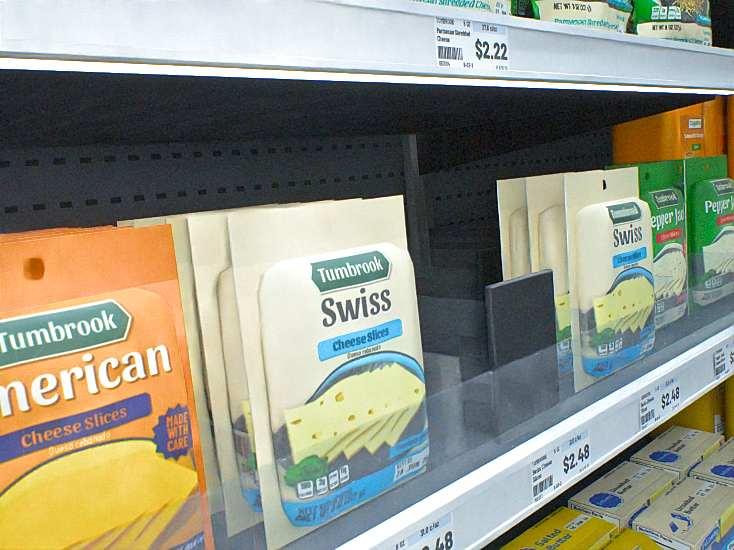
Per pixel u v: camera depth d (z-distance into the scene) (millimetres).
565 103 828
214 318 346
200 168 924
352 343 344
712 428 944
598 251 512
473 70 413
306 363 325
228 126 719
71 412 251
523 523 813
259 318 329
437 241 1197
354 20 351
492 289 419
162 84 414
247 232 322
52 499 248
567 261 534
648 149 939
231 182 957
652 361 590
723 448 813
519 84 495
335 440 331
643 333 563
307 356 324
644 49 565
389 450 365
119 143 801
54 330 249
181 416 284
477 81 456
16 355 239
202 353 369
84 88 402
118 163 847
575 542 643
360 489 354
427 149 1162
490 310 421
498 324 425
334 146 1080
